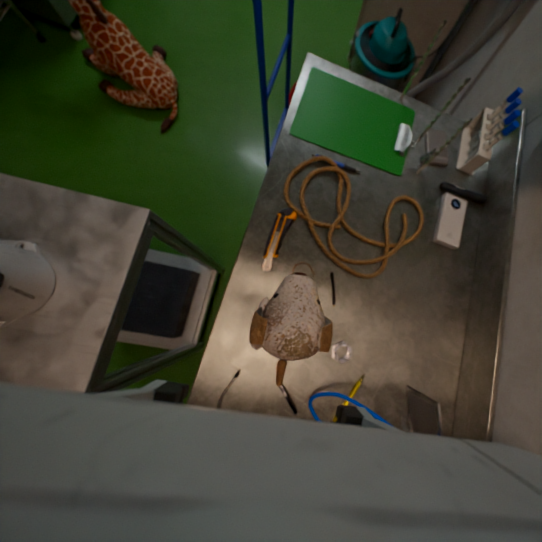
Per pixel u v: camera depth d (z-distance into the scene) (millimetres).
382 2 1302
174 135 1441
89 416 56
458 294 659
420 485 55
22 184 532
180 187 1403
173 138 1437
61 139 1315
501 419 510
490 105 861
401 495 50
